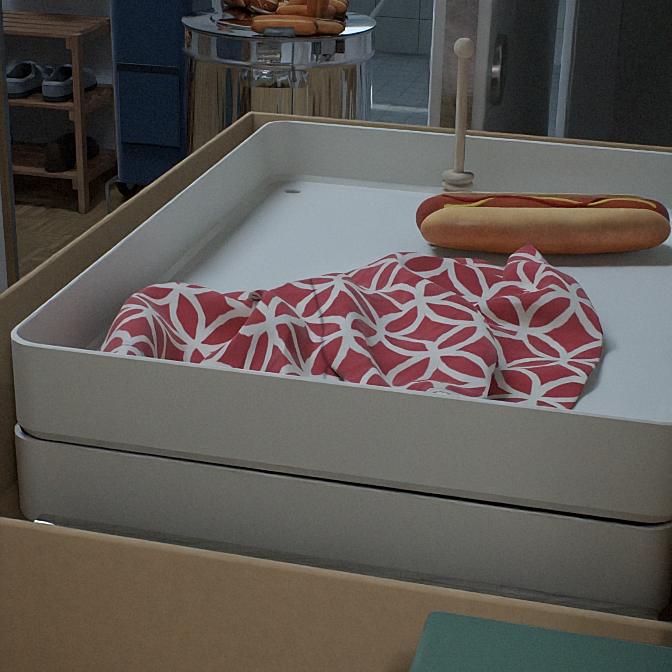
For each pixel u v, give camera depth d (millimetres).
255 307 605
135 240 690
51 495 581
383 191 909
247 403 539
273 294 614
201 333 651
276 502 554
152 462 562
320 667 412
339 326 611
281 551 543
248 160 868
